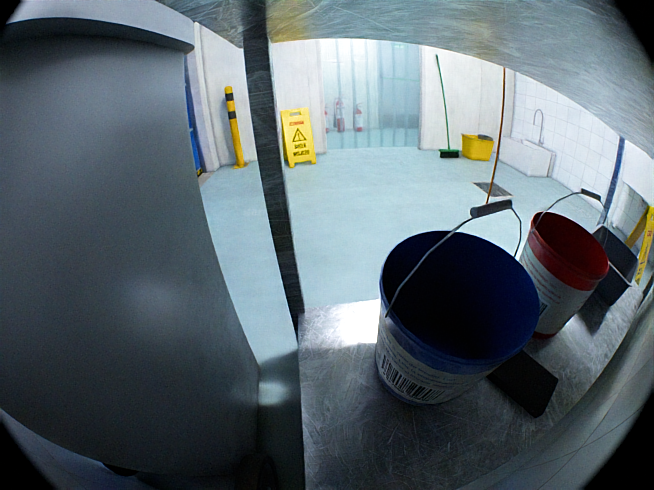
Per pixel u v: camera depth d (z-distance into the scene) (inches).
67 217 3.88
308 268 41.38
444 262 17.31
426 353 9.24
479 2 3.87
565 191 63.79
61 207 3.62
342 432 12.52
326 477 9.42
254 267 42.38
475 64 81.64
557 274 11.97
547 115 69.16
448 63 82.80
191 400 8.96
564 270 11.27
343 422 13.23
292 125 85.94
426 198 61.43
